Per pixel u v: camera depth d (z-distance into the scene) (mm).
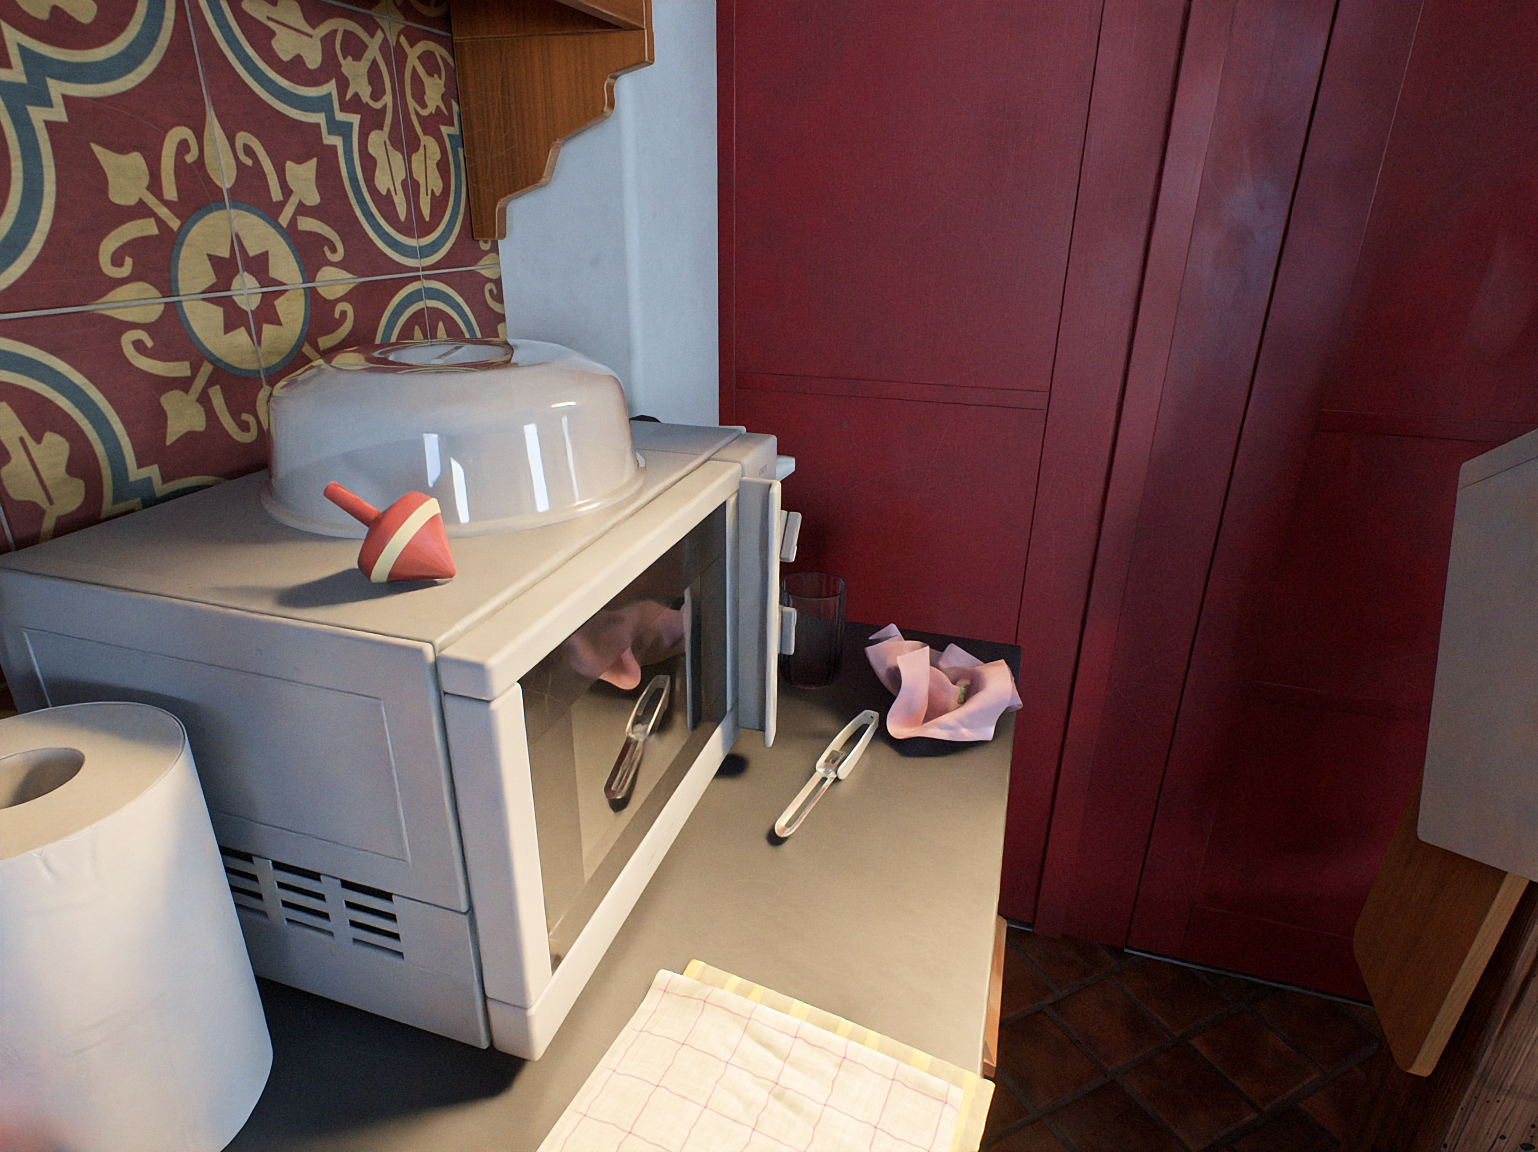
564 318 930
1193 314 1308
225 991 435
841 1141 440
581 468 651
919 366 1467
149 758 401
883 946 568
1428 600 1352
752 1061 481
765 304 1509
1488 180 1150
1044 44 1250
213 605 430
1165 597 1472
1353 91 1156
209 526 530
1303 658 1441
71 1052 376
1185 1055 1528
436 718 401
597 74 782
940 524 1554
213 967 425
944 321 1428
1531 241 1159
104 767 394
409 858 440
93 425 548
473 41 806
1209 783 1564
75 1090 382
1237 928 1651
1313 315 1260
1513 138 1127
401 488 603
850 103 1355
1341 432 1307
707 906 599
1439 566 1331
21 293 500
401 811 430
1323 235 1222
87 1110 388
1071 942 1761
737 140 1427
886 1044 491
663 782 604
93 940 368
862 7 1304
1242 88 1193
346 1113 462
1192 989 1659
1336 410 1298
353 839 450
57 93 505
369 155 735
